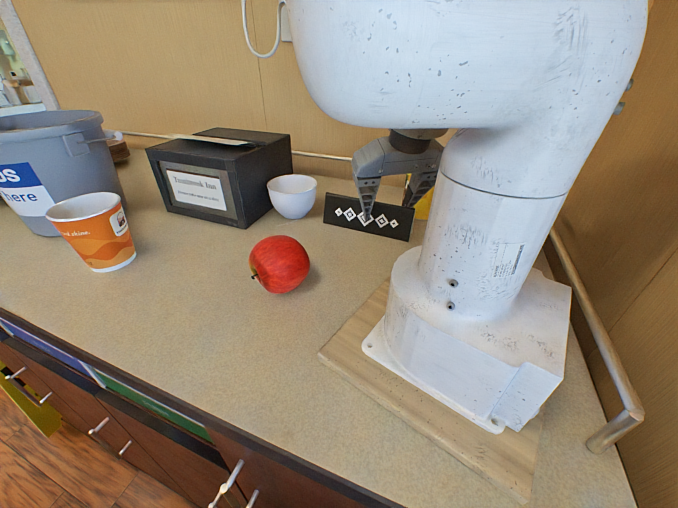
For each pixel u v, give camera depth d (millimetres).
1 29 4182
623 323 309
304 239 458
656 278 278
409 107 131
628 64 124
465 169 167
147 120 814
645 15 120
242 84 651
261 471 371
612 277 344
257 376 264
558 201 162
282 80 613
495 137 159
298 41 125
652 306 275
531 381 186
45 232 451
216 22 598
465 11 107
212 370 268
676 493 211
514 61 117
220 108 705
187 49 654
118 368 269
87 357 283
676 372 235
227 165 422
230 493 355
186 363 274
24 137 368
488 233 173
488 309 206
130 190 618
